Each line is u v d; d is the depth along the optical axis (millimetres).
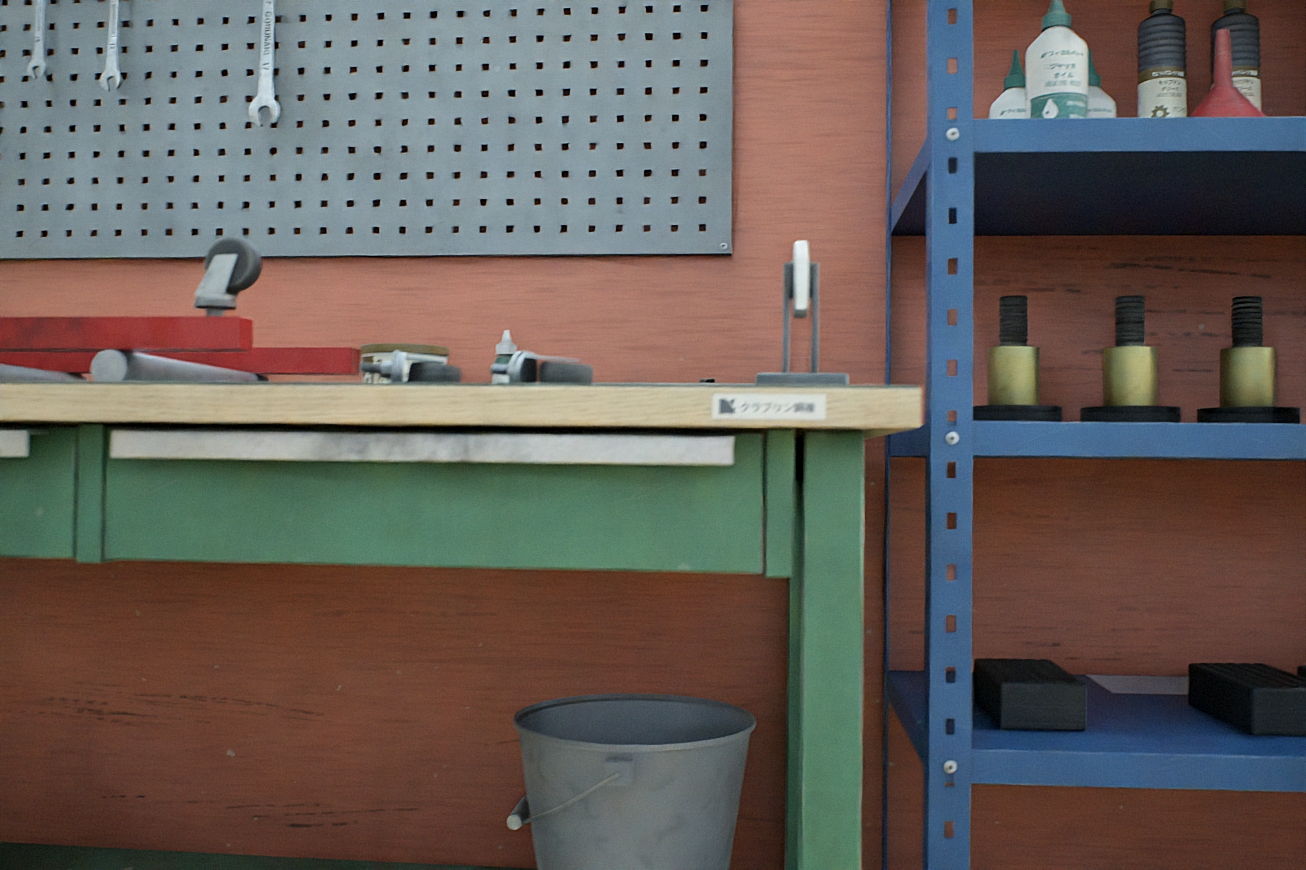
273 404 991
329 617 1673
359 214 1669
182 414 998
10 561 1717
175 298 1707
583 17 1650
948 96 1178
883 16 1631
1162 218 1479
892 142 1624
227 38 1694
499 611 1652
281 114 1684
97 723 1698
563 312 1657
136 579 1699
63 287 1722
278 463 1041
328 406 987
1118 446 1157
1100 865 1571
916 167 1327
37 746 1705
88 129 1709
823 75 1635
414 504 1029
